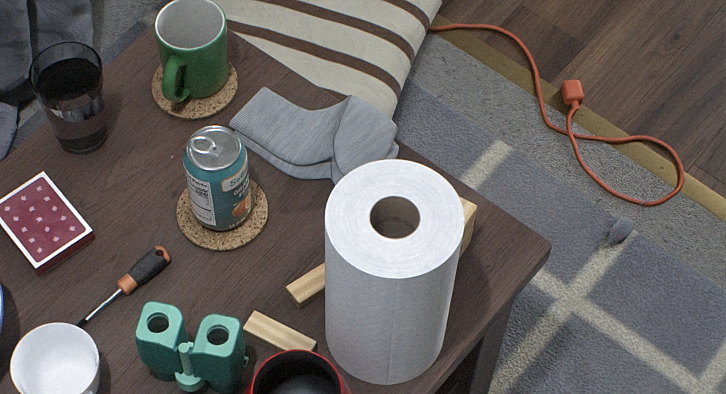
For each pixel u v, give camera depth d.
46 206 1.394
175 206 1.422
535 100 2.010
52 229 1.383
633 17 2.081
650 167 1.961
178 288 1.382
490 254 1.400
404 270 1.130
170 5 1.411
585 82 2.025
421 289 1.155
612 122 1.995
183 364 1.273
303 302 1.363
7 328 1.362
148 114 1.471
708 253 1.903
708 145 1.981
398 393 1.335
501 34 2.062
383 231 1.215
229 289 1.381
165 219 1.415
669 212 1.931
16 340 1.357
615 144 1.977
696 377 1.816
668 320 1.852
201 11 1.432
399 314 1.191
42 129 1.463
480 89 2.017
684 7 2.093
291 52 1.894
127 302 1.375
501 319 1.529
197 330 1.362
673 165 1.964
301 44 1.898
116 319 1.367
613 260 1.890
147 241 1.404
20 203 1.396
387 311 1.185
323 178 1.435
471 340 1.360
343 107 1.450
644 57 2.048
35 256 1.369
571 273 1.881
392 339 1.238
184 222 1.407
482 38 2.058
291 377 1.317
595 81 2.027
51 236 1.379
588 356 1.828
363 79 1.888
